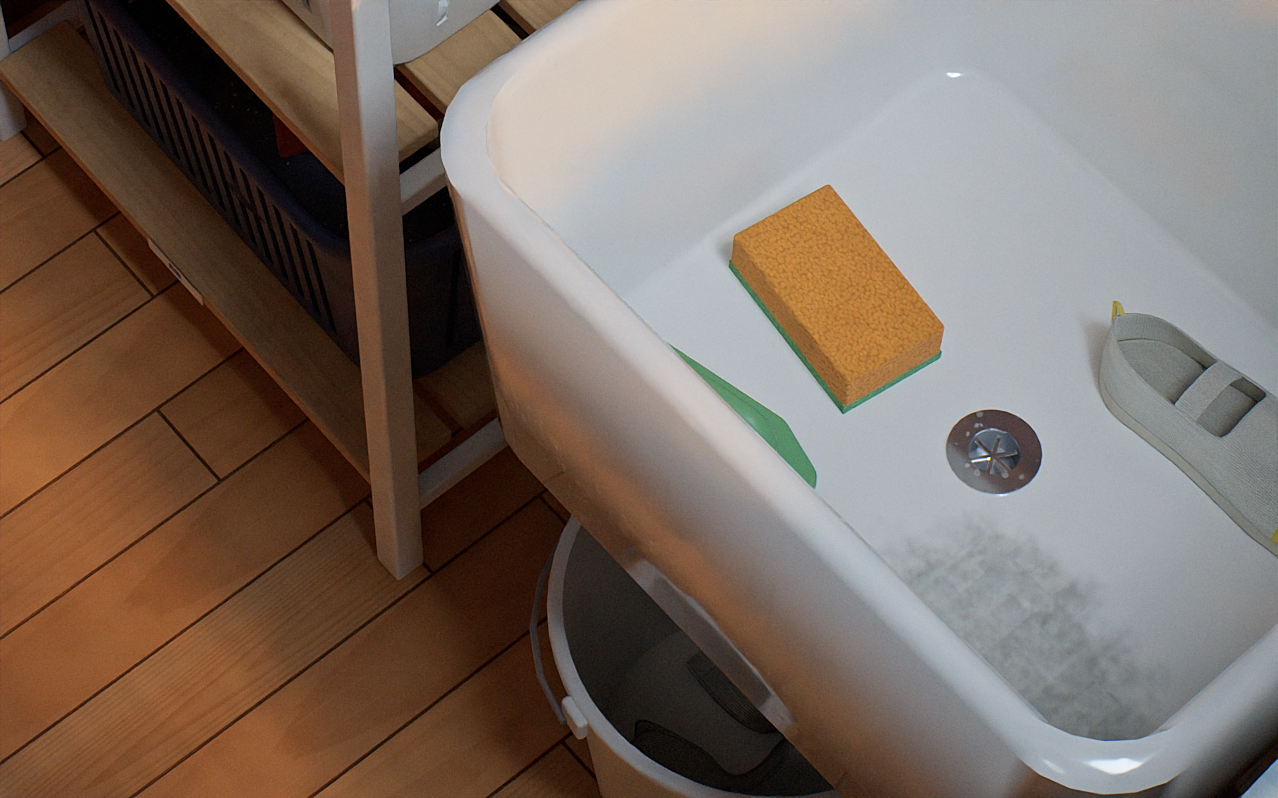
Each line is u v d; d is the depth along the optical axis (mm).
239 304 2243
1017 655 1683
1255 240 1765
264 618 2212
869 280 1777
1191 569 1710
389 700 2176
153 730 2165
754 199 1844
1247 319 1798
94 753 2155
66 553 2243
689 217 1806
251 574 2232
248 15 1930
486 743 2157
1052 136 1869
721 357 1790
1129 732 1656
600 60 1636
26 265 2380
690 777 2119
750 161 1814
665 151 1740
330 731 2163
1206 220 1793
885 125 1878
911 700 1465
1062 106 1851
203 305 2358
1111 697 1667
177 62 2290
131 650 2200
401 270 1916
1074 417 1765
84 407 2310
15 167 2430
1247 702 1402
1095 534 1723
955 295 1811
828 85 1821
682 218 1801
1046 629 1691
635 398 1531
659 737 2150
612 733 1910
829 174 1859
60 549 2245
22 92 2349
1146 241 1830
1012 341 1793
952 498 1737
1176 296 1808
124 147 2320
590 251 1752
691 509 1565
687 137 1747
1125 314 1751
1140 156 1814
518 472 2276
